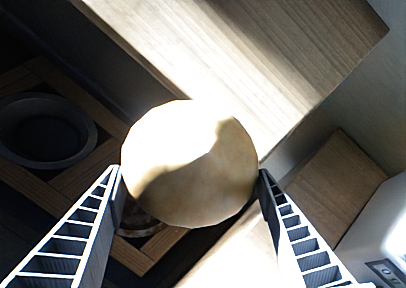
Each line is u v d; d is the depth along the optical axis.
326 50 0.363
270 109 0.318
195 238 1.133
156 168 0.166
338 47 0.372
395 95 0.484
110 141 0.883
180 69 0.287
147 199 0.171
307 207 0.505
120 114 1.038
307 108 0.337
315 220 0.507
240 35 0.319
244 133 0.193
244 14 0.326
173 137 0.168
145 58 0.278
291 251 0.151
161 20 0.288
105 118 0.889
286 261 0.156
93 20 0.277
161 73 0.282
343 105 0.551
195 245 1.129
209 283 0.422
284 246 0.159
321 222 0.511
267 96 0.319
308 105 0.339
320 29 0.365
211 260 0.548
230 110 0.300
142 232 0.872
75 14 0.782
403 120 0.509
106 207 0.155
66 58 0.981
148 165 0.166
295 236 0.169
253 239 0.458
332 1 0.381
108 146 0.879
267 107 0.317
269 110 0.317
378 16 0.410
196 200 0.174
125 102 0.994
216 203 0.180
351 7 0.393
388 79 0.471
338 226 0.523
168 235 0.900
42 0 0.813
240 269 0.442
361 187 0.558
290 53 0.341
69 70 0.992
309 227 0.169
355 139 0.595
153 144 0.166
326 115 0.589
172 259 1.089
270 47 0.332
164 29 0.288
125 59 0.813
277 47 0.335
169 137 0.168
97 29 0.780
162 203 0.171
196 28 0.301
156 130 0.168
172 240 0.902
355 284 0.141
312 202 0.510
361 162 0.568
